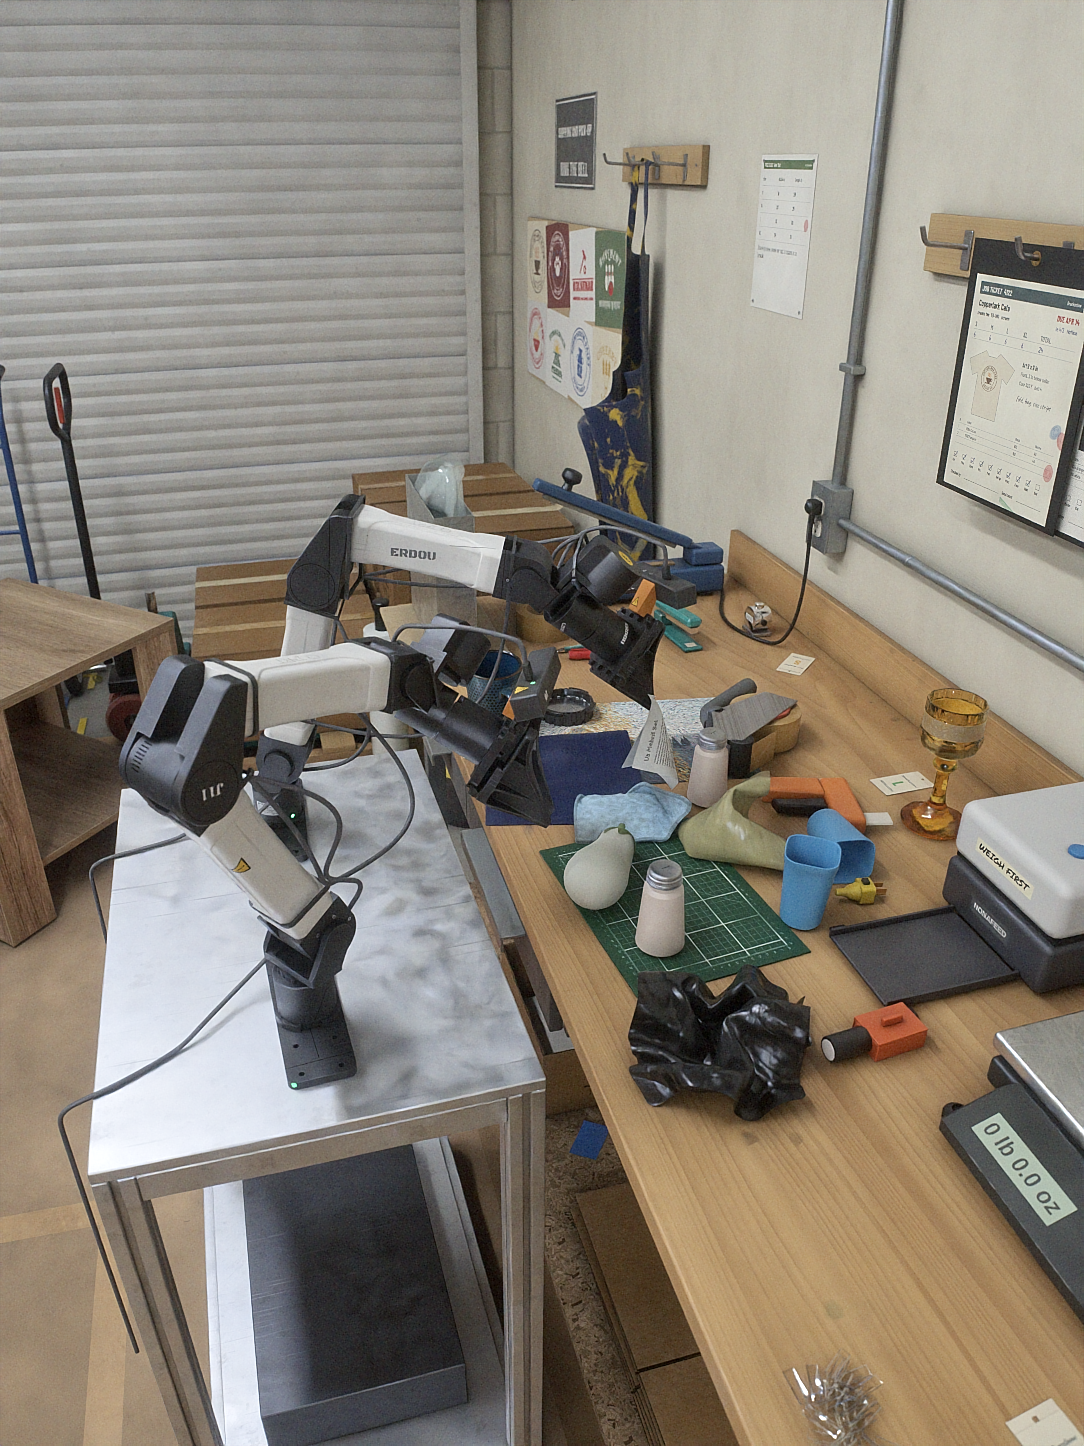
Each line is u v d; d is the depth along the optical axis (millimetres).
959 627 1586
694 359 2395
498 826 1442
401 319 3762
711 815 1351
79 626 2738
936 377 1561
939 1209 906
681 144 2310
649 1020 1061
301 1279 1527
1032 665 1438
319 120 3418
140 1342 1681
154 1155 961
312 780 1557
